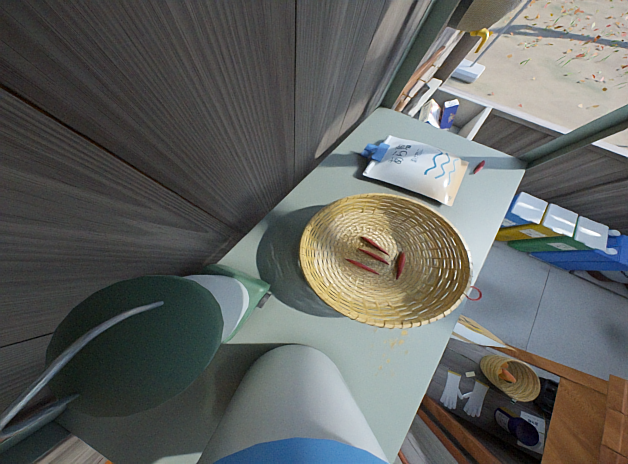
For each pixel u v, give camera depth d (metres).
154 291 0.093
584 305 1.385
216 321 0.095
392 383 0.207
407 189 0.301
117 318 0.068
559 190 1.223
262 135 0.163
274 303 0.228
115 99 0.073
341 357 0.213
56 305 0.115
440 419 0.825
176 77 0.083
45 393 0.170
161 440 0.179
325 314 0.227
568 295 1.405
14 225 0.074
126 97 0.075
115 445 0.176
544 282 1.429
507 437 0.912
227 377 0.199
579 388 0.596
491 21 0.308
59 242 0.092
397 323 0.185
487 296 1.364
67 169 0.075
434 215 0.234
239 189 0.195
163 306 0.089
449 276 0.222
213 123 0.115
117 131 0.080
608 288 1.414
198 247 0.211
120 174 0.093
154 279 0.099
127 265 0.141
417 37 0.261
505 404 0.959
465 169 0.311
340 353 0.214
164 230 0.147
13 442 0.152
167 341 0.082
